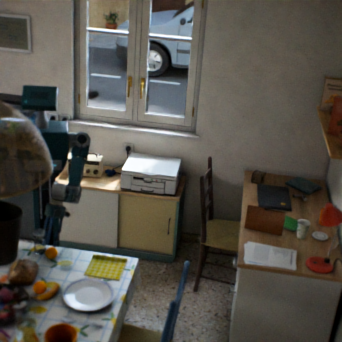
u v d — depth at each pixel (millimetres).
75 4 4066
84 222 4308
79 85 4331
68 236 4388
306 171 4266
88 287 2835
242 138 4237
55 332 2402
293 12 3794
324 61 3898
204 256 4108
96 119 4426
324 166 4225
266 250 3285
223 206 4509
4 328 2535
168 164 4210
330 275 3100
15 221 2860
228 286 4154
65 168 4413
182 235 4674
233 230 4041
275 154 4248
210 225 4090
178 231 4336
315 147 4173
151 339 2960
